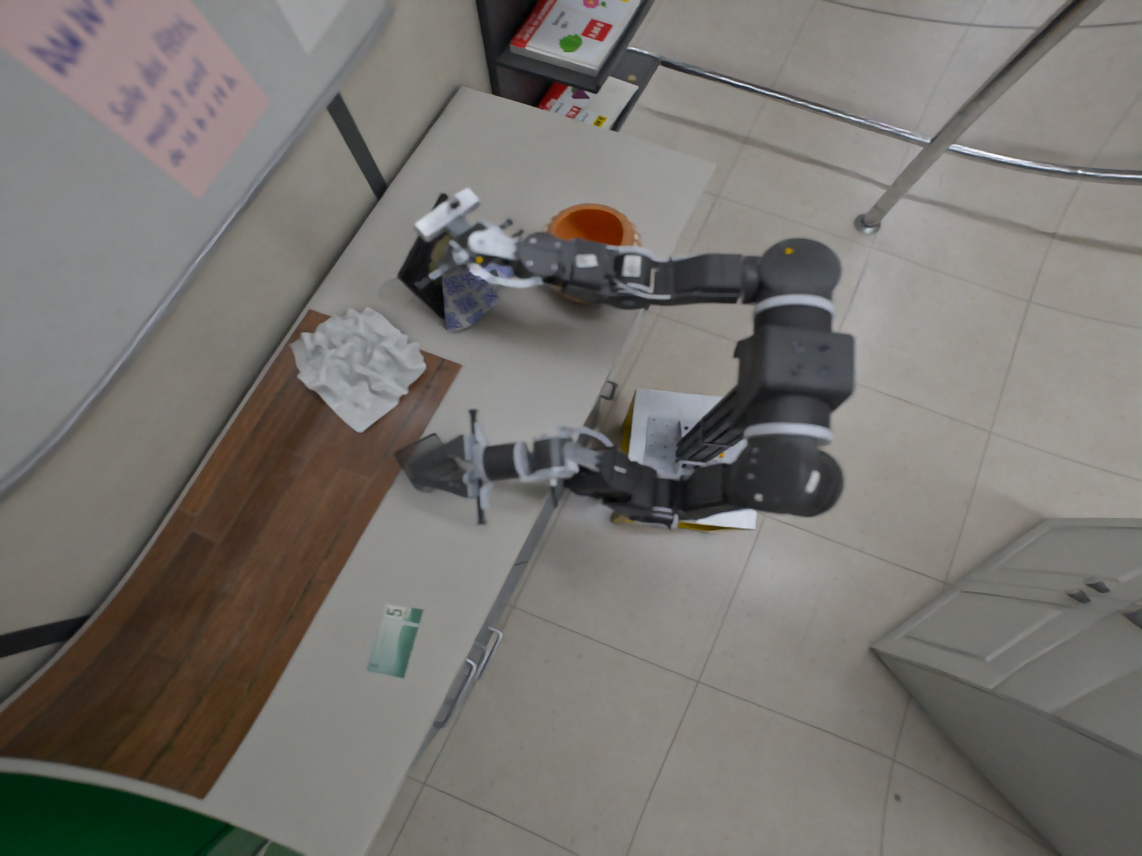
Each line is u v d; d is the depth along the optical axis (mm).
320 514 986
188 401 934
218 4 700
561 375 1060
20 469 718
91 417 779
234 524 980
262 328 1027
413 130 1177
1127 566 1433
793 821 1625
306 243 1033
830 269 744
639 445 1440
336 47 865
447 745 1671
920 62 2369
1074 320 2055
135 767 885
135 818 916
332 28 846
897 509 1867
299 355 1056
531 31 1296
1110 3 2387
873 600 1789
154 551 967
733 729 1687
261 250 935
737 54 2384
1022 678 1236
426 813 1623
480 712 1697
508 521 987
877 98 2325
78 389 728
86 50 616
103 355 737
